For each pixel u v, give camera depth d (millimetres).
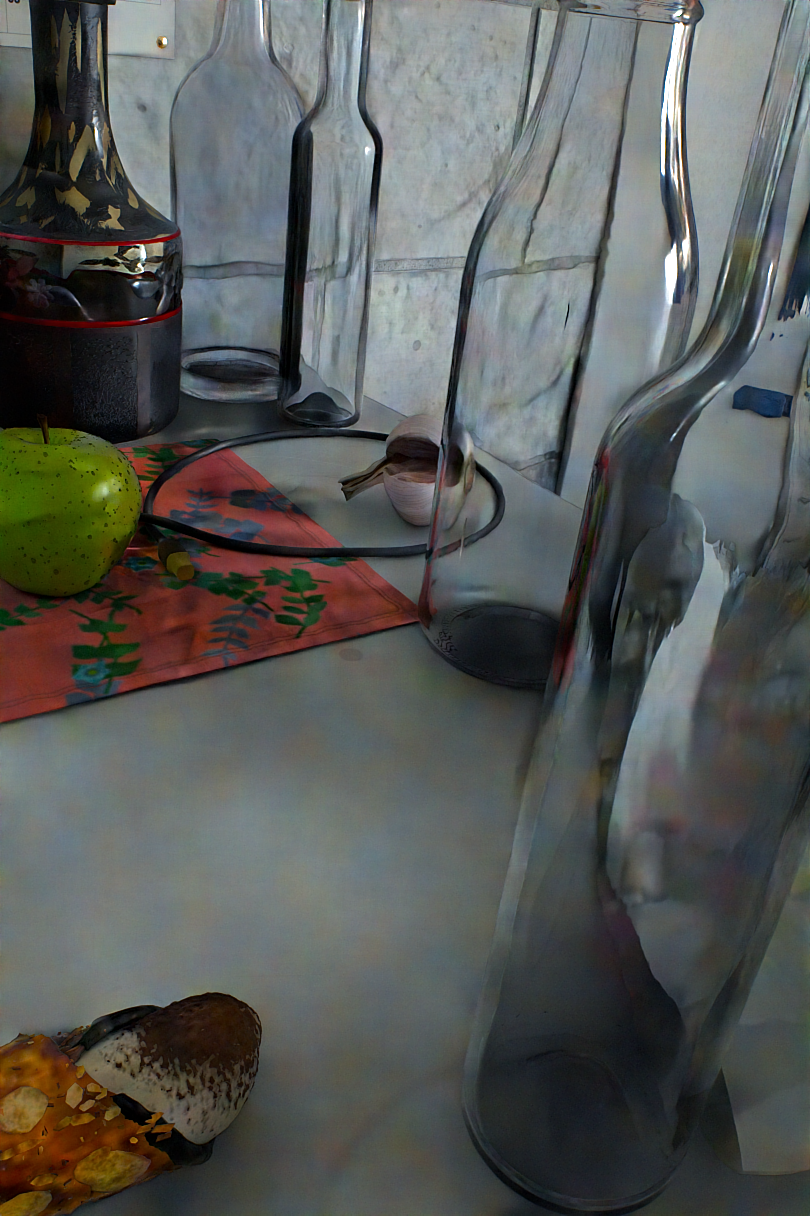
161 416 628
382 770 370
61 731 370
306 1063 262
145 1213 224
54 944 286
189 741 373
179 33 719
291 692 407
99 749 364
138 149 738
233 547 504
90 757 359
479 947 302
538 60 926
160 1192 229
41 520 409
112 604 446
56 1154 203
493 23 878
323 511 563
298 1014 275
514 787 370
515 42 901
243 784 355
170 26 711
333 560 506
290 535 527
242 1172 235
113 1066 218
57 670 400
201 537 504
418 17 831
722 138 1176
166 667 410
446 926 308
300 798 352
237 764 365
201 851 325
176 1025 227
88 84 547
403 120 866
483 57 888
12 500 406
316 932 301
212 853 324
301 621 453
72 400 587
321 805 350
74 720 377
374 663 433
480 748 388
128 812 337
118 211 569
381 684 419
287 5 759
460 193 938
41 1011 267
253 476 588
